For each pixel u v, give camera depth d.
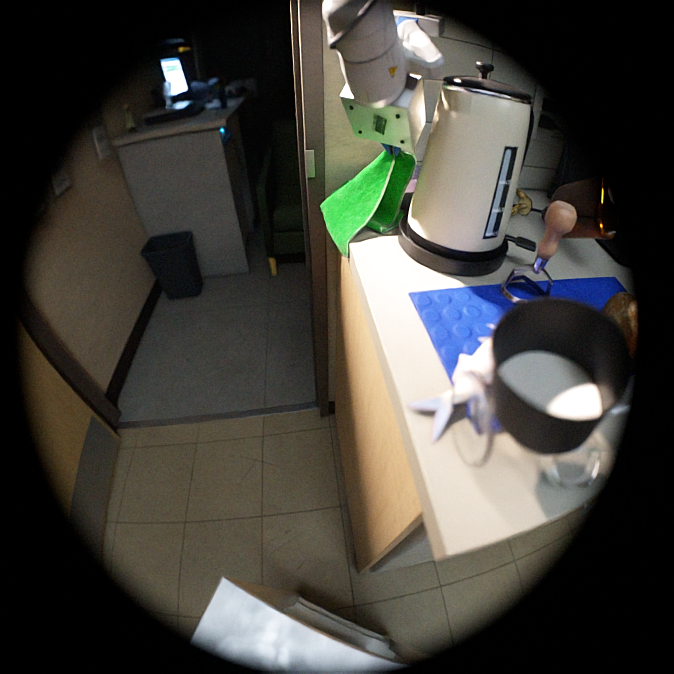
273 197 1.941
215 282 1.957
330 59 0.450
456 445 0.233
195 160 1.490
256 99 2.683
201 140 1.426
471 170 0.319
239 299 1.826
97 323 1.222
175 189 1.575
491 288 0.369
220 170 1.549
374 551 0.544
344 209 0.505
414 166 0.440
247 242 2.321
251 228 2.416
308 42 0.420
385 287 0.379
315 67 0.448
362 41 0.234
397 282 0.386
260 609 0.256
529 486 0.205
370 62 0.256
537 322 0.193
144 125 1.547
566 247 0.457
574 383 0.182
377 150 0.569
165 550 0.901
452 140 0.315
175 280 1.732
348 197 0.502
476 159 0.310
